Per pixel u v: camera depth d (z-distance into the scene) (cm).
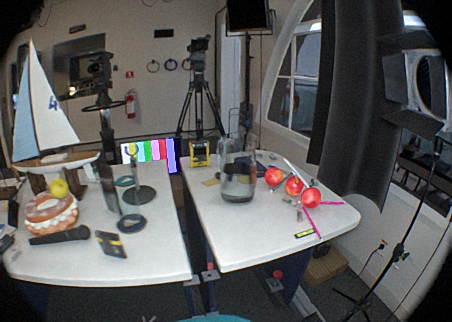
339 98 92.3
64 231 46.1
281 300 105.1
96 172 83.8
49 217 46.4
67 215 52.5
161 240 53.1
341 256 120.9
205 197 73.6
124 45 306.7
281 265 105.0
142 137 378.0
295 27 163.5
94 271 39.9
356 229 119.4
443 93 25.7
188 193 87.6
